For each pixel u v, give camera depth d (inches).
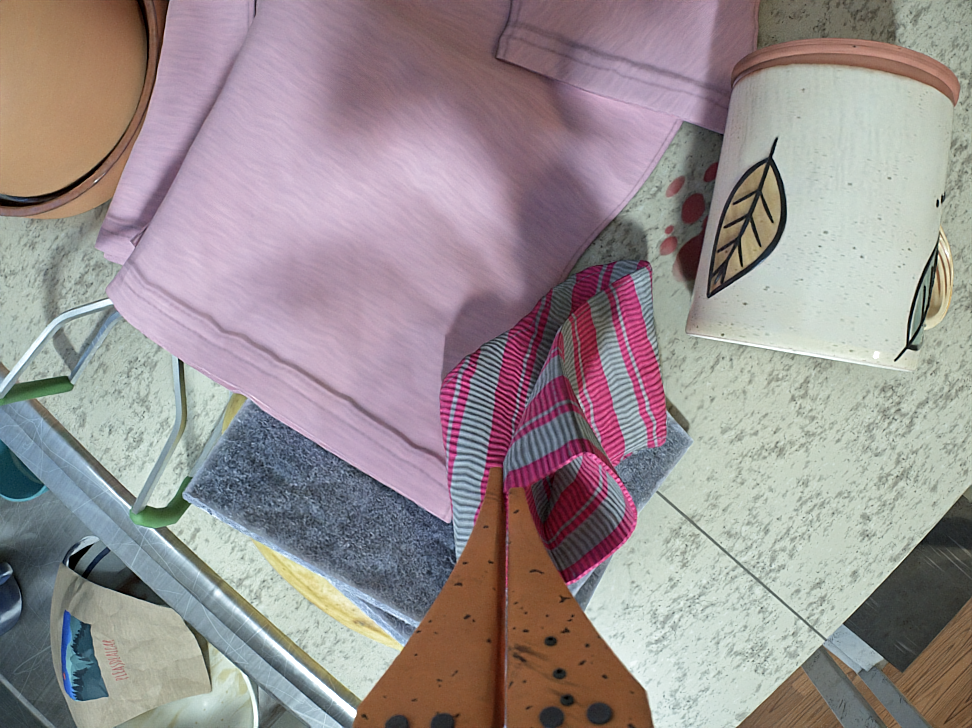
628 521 8.27
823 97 8.16
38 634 21.68
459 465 9.20
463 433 9.33
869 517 11.59
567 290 11.41
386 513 9.55
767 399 11.62
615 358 10.69
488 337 10.56
